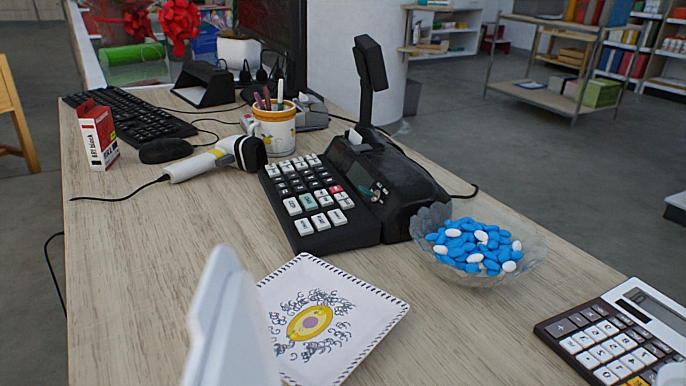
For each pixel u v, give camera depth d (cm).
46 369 162.3
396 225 68.4
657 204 288.5
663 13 505.7
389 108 366.5
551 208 278.7
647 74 516.3
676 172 333.0
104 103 118.0
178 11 157.7
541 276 64.8
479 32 641.5
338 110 127.6
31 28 732.0
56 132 355.5
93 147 86.0
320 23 334.5
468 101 473.9
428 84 528.9
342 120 120.3
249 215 76.3
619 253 239.0
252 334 27.5
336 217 69.0
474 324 55.9
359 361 46.8
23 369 162.0
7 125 364.1
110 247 67.0
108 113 89.5
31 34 689.6
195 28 163.4
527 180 312.1
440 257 60.5
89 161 87.2
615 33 535.7
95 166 87.7
